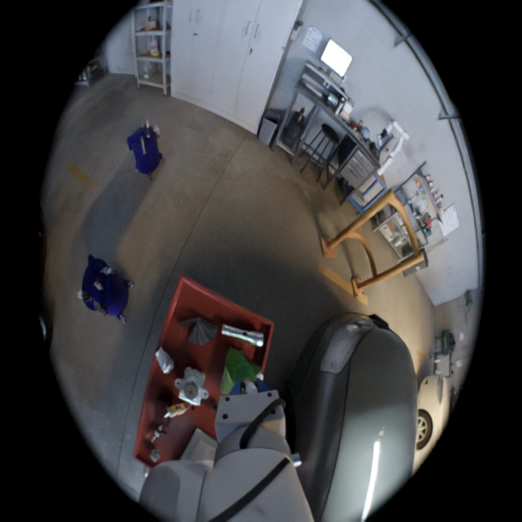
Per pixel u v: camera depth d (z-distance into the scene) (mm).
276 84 1892
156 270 1222
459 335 2199
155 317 1107
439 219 1821
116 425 641
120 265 1091
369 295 2069
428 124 1125
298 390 839
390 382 715
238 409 138
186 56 1454
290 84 1850
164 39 1195
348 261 2090
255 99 1827
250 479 60
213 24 1105
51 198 762
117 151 1361
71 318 708
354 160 1786
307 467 470
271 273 1608
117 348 883
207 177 1698
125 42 1285
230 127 2118
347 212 2464
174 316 515
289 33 1075
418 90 941
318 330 1090
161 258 1269
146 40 1394
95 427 513
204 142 1855
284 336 1450
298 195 2111
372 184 2275
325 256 1912
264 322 620
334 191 2504
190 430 399
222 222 1593
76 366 608
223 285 1407
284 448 93
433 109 930
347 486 368
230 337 565
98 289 672
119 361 857
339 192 2563
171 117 1821
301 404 742
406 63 825
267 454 81
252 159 2031
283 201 1972
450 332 2656
